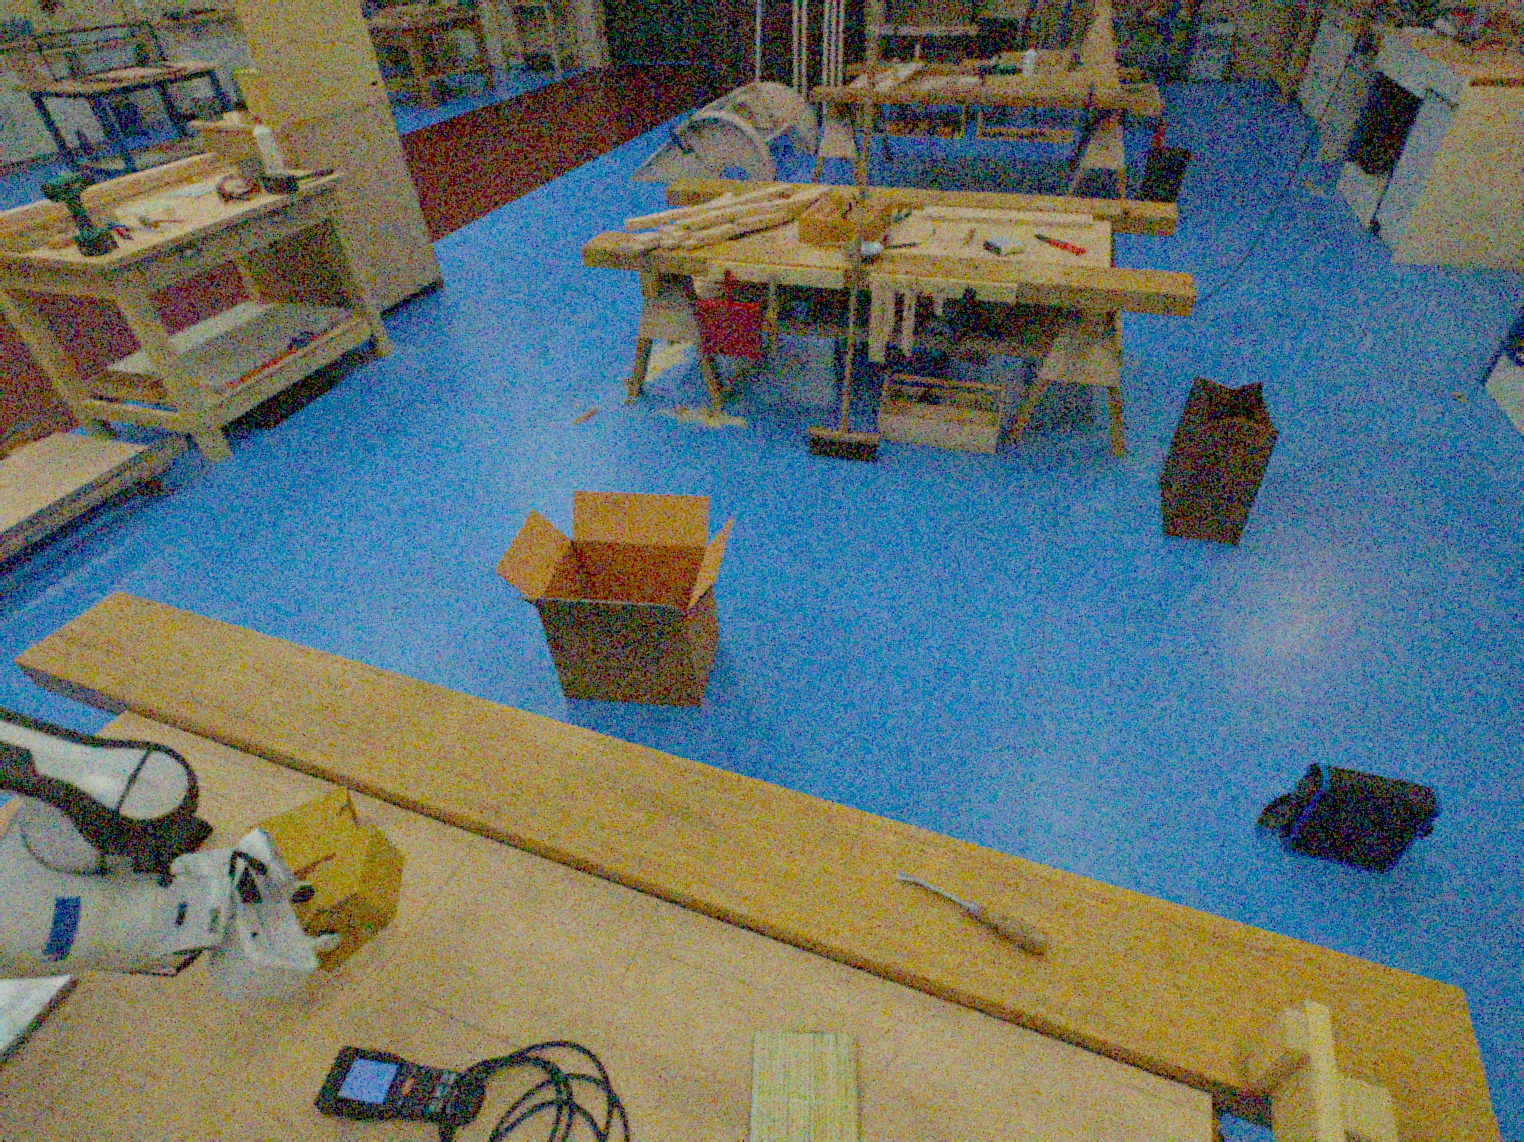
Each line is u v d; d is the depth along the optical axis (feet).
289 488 9.986
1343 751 6.544
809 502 9.454
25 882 2.301
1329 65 22.459
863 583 8.310
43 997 3.245
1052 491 9.495
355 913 2.989
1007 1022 3.117
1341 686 7.074
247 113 11.643
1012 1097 2.922
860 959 3.243
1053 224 10.480
